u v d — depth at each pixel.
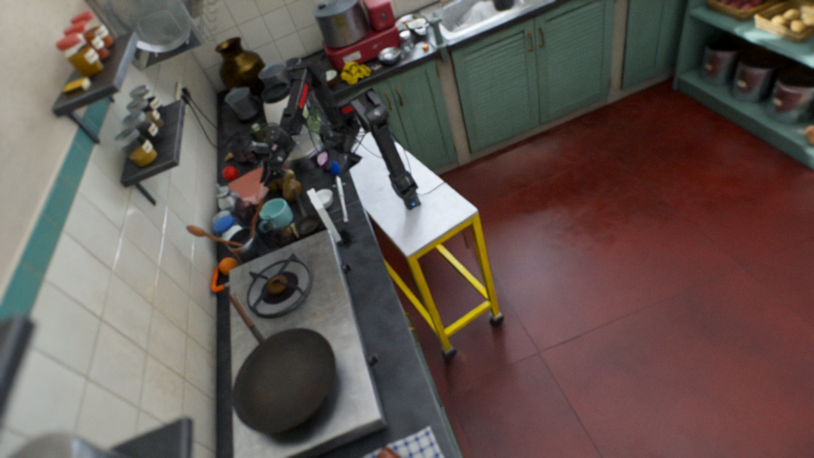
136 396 1.005
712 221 2.206
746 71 2.428
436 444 1.070
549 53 2.605
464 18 2.764
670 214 2.299
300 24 2.666
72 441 0.587
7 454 0.683
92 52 1.182
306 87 1.741
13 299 0.803
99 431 0.867
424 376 1.194
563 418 1.807
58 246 0.962
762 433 1.597
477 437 1.849
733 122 2.588
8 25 1.108
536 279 2.264
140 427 0.977
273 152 1.686
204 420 1.221
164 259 1.364
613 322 2.010
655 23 2.676
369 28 2.499
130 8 1.673
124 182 1.298
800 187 2.196
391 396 1.182
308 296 1.375
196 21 2.509
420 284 1.678
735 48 2.539
